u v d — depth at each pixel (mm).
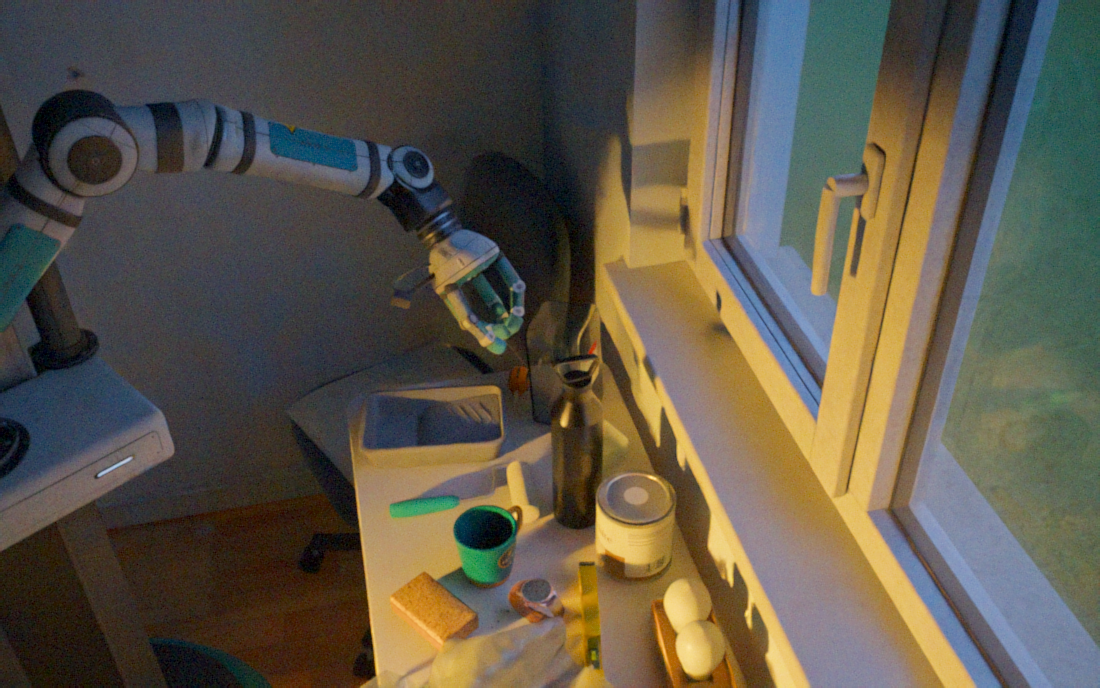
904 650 1132
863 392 1158
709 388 1480
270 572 2520
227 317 2375
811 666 1119
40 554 1620
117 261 2239
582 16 1777
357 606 2434
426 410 1771
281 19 2017
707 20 1415
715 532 1470
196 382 2460
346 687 2265
